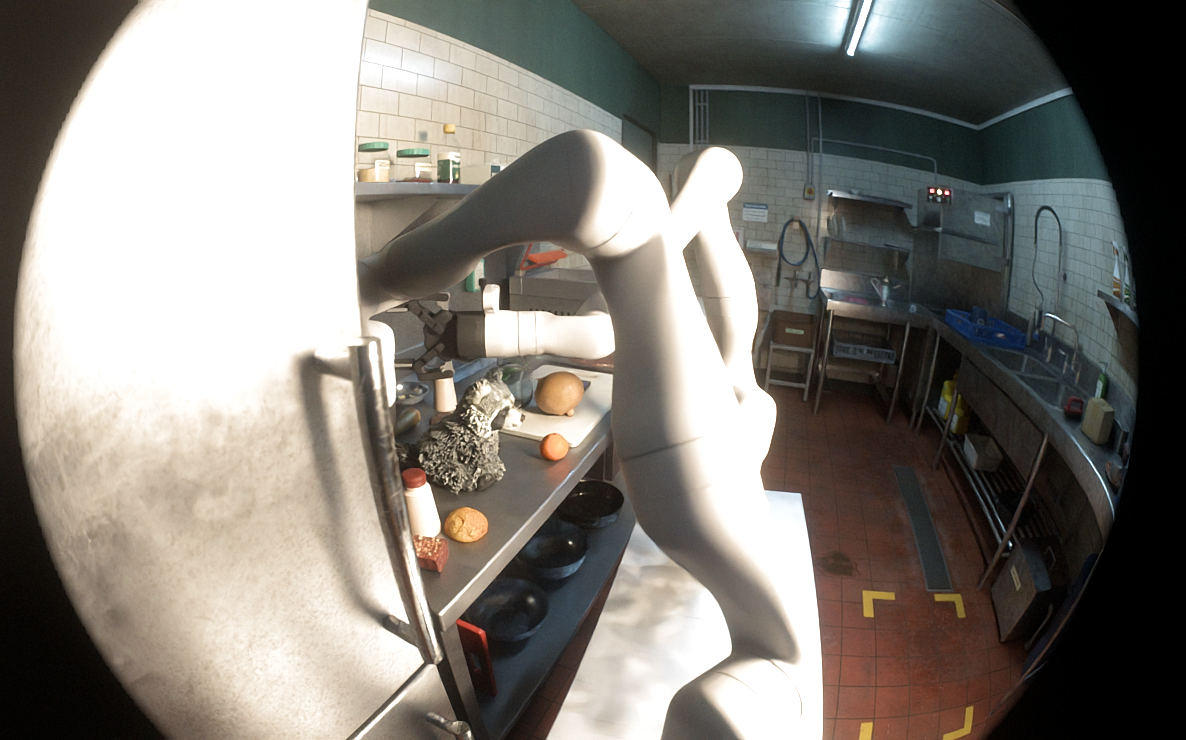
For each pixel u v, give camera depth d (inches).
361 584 13.25
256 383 9.52
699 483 10.69
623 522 67.34
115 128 4.43
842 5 58.52
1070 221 49.83
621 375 12.89
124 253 5.68
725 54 102.82
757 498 11.03
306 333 10.85
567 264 94.12
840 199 128.71
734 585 11.05
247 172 8.27
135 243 5.91
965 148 102.25
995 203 84.72
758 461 32.14
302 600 10.84
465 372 54.11
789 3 64.74
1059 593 27.76
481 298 68.48
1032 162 64.46
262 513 9.74
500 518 29.36
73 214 4.01
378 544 14.03
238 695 7.74
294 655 10.22
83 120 3.21
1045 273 66.52
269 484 9.99
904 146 113.36
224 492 8.65
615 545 62.15
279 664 9.59
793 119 127.40
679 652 24.22
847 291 133.04
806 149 128.72
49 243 3.40
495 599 50.17
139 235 5.97
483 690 37.16
